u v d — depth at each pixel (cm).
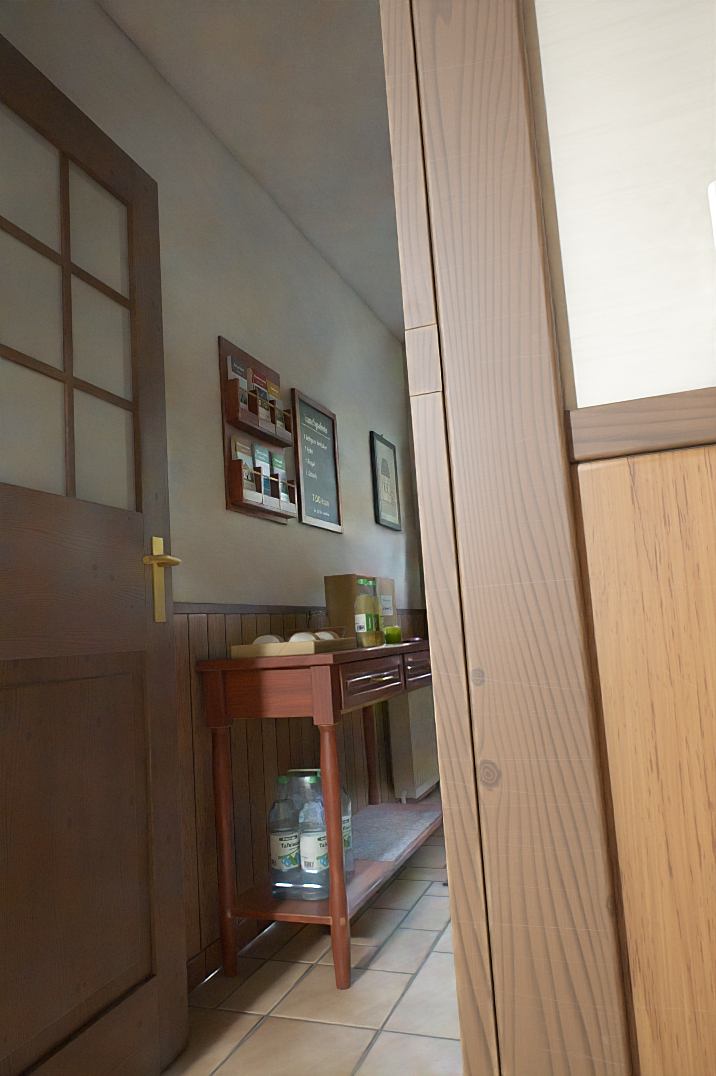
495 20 44.6
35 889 127.3
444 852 295.0
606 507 40.8
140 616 162.5
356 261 346.2
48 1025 127.1
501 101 44.0
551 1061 38.3
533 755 40.0
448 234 44.4
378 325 408.6
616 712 39.7
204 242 238.8
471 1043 39.8
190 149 236.7
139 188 179.7
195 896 196.5
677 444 39.7
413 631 407.3
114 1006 142.6
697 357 40.4
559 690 39.8
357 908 197.1
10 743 125.4
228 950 197.8
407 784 338.9
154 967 155.8
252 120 247.8
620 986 37.6
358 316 377.6
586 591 40.8
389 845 247.8
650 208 42.0
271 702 201.2
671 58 42.3
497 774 40.6
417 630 414.7
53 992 128.8
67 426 148.0
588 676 39.5
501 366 42.5
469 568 42.1
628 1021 38.2
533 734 40.1
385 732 348.0
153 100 219.5
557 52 44.7
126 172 175.1
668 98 42.2
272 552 260.5
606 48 43.7
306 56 222.0
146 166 212.4
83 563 146.6
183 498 212.1
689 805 38.1
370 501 364.7
